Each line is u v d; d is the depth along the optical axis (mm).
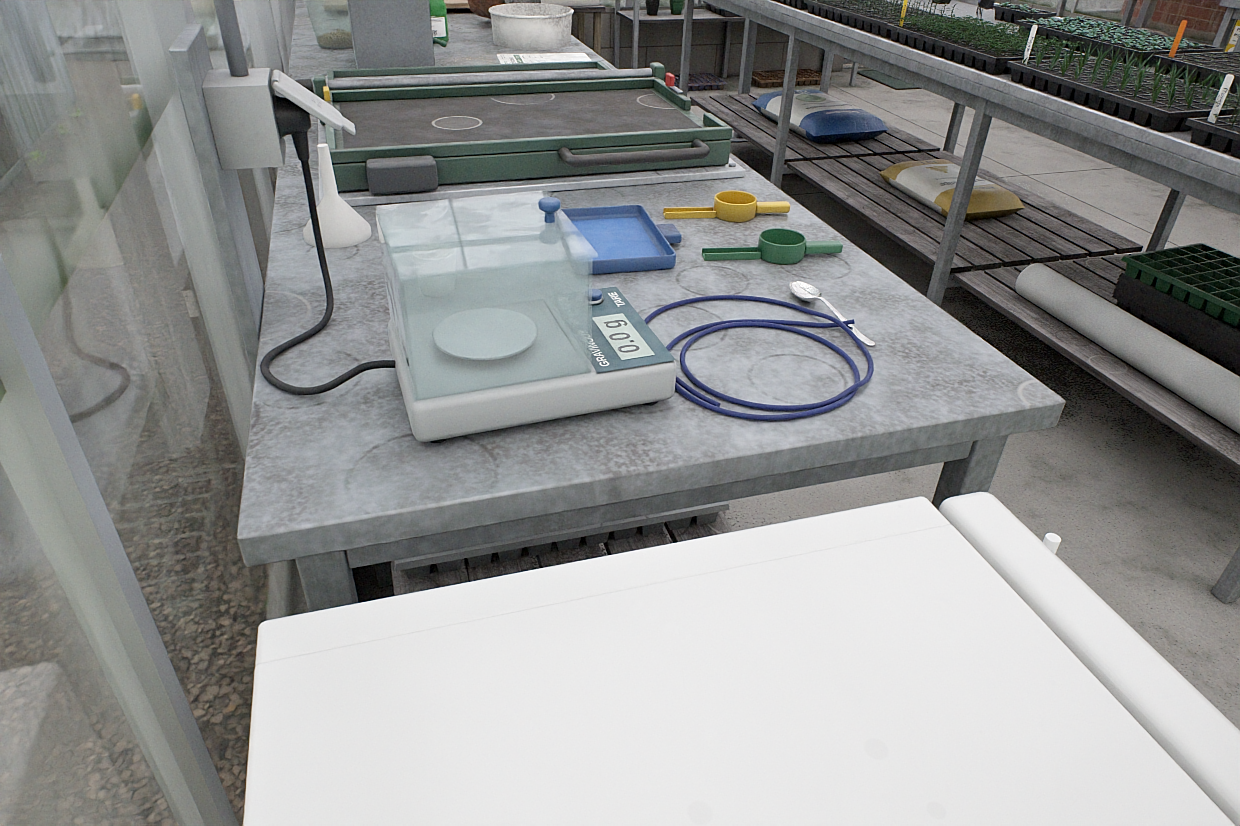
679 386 742
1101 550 1878
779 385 757
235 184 811
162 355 2492
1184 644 1656
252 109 722
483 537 670
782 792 460
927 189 2924
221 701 1494
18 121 3955
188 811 563
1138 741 492
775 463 685
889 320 870
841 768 473
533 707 501
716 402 722
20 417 384
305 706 498
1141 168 1795
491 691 510
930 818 450
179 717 517
